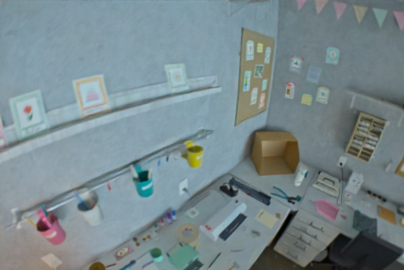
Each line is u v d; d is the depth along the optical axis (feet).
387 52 2.341
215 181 4.561
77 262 2.124
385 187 3.130
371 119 3.082
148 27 1.871
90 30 1.417
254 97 4.456
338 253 3.011
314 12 3.350
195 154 2.735
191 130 3.147
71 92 1.525
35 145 1.148
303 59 4.147
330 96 3.931
